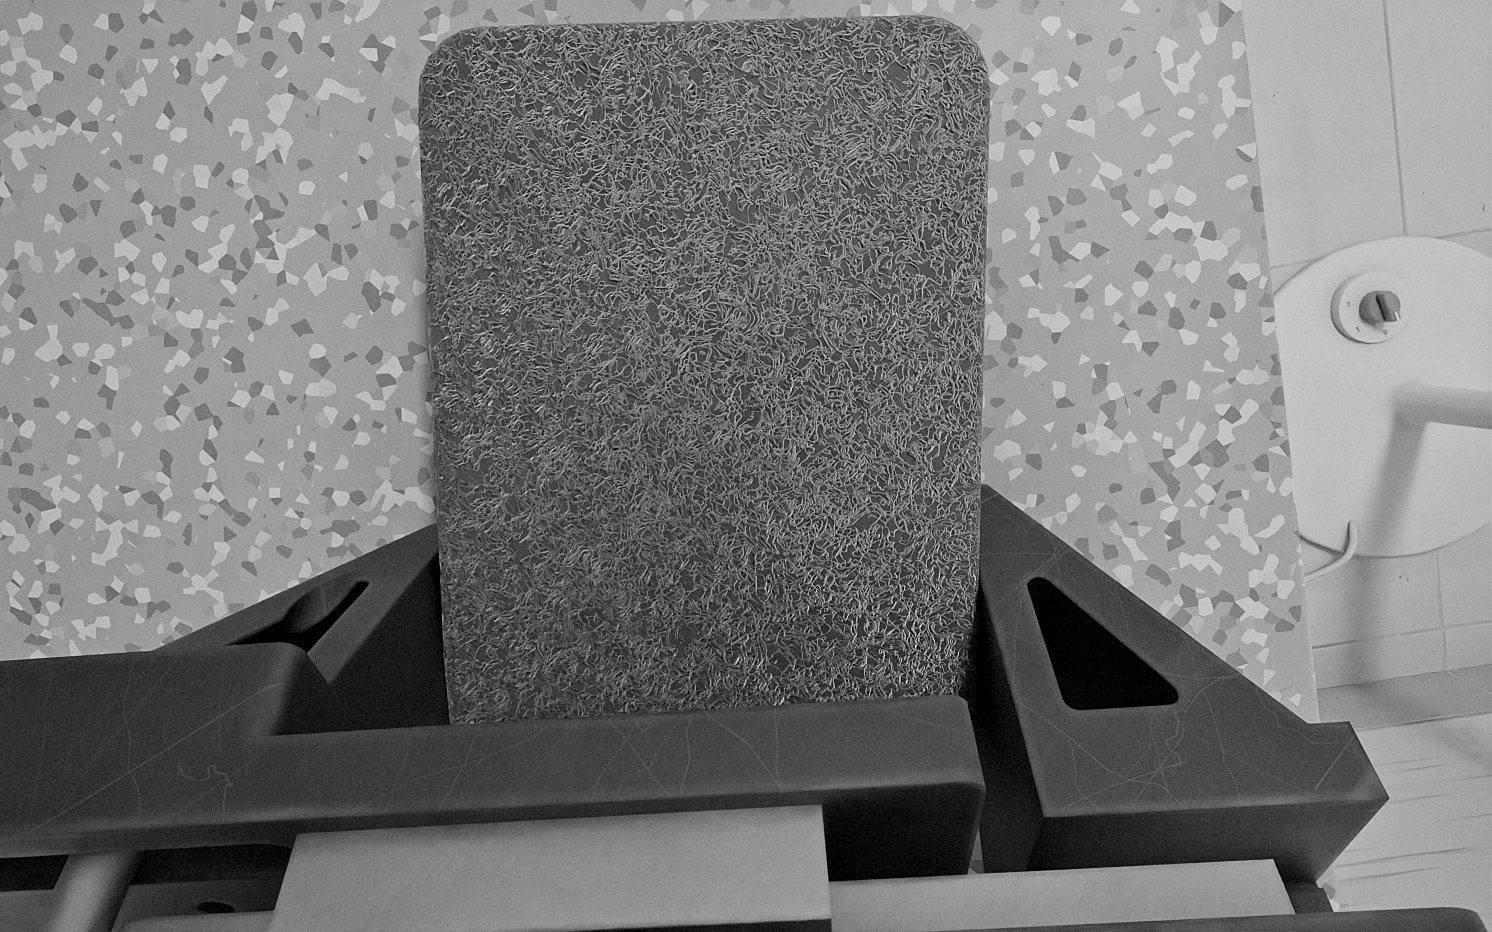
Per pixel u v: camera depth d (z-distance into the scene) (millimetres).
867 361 110
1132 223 137
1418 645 1023
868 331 109
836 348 110
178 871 80
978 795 71
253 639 101
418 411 146
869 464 111
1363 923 60
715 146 107
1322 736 95
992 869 119
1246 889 70
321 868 71
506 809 71
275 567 150
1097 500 143
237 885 80
